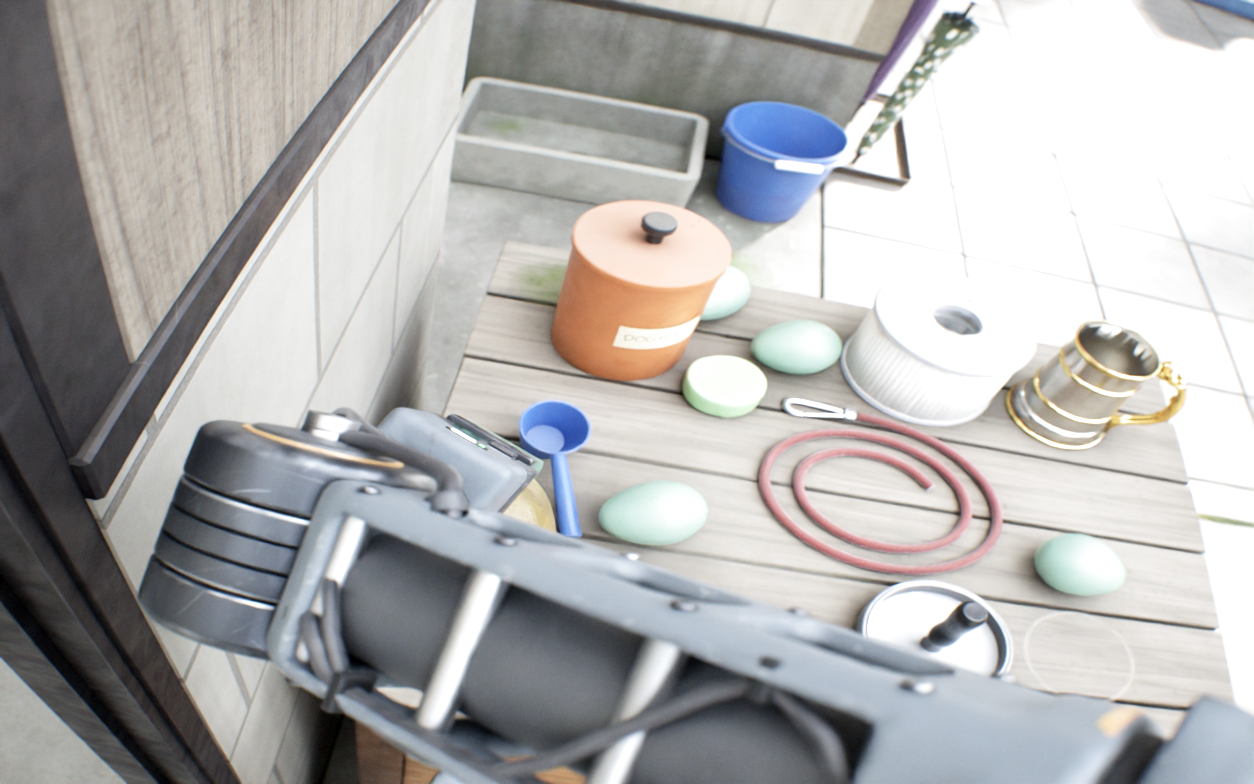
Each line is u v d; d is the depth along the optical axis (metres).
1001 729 0.153
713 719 0.188
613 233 0.857
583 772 0.208
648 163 2.169
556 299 1.000
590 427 0.847
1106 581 0.820
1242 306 2.276
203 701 0.574
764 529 0.854
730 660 0.180
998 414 0.994
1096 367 0.894
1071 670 0.804
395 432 0.392
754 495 0.877
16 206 0.247
